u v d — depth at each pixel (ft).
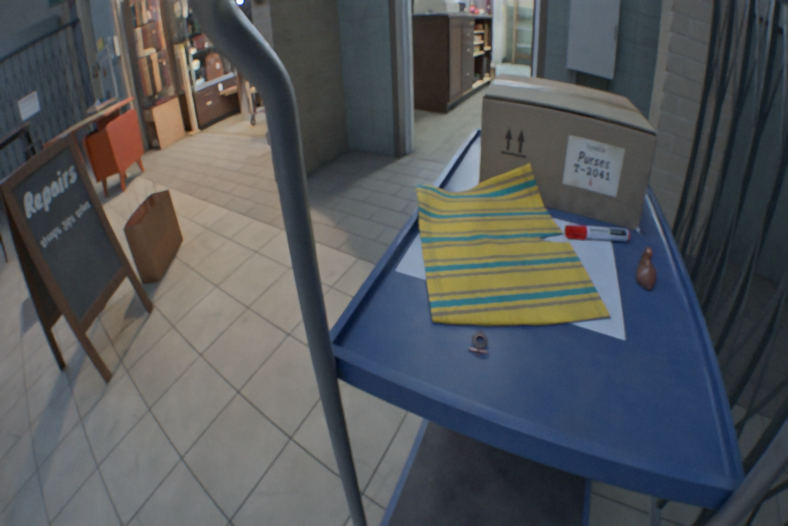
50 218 3.224
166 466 3.138
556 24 5.677
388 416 3.654
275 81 0.689
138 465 3.096
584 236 1.715
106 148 9.059
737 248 4.982
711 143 2.613
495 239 1.732
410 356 1.243
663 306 1.309
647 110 5.315
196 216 7.605
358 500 1.586
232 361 4.285
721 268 2.230
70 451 3.048
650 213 1.943
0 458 2.635
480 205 2.006
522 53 23.971
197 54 14.829
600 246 1.678
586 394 1.051
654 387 1.019
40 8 12.947
